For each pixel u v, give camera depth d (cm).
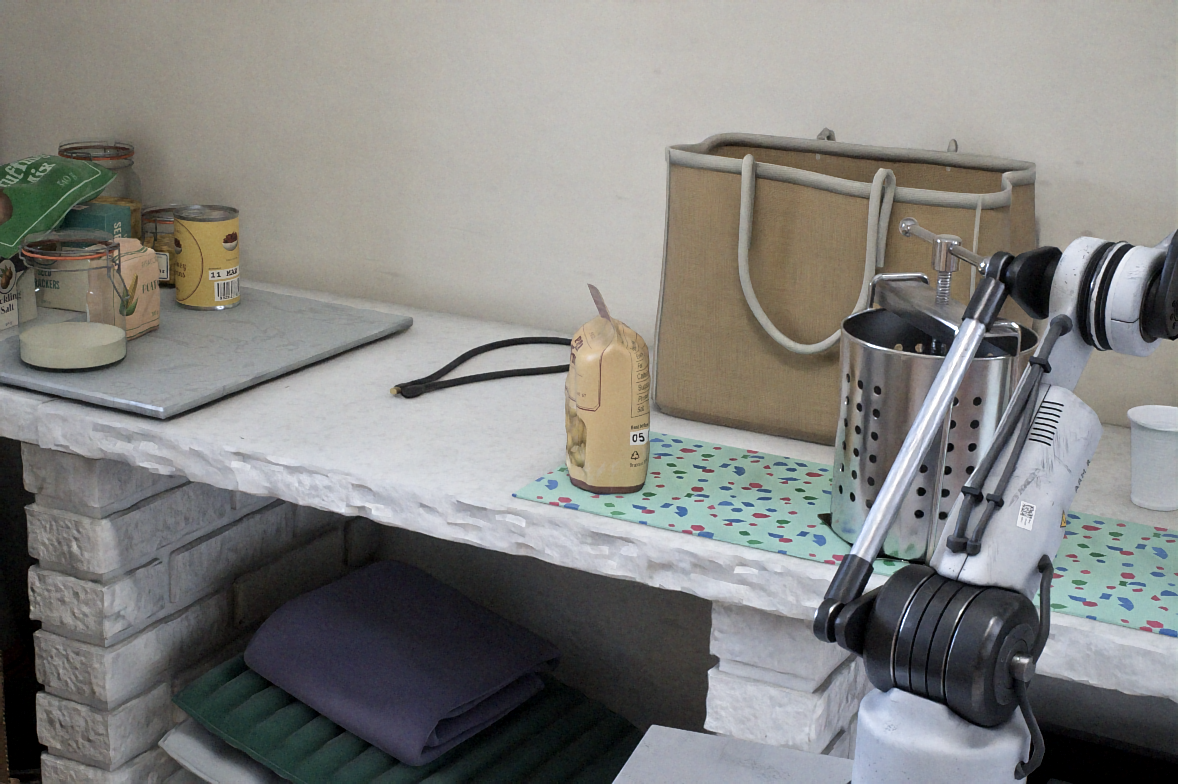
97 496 201.4
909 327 173.8
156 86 251.4
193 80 248.5
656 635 236.6
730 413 197.0
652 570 169.6
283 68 241.6
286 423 194.9
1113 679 152.3
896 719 113.6
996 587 114.6
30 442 201.2
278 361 209.5
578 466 178.7
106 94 255.5
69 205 224.8
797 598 163.3
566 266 230.0
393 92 235.1
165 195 255.1
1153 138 195.3
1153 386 201.4
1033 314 123.8
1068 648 153.1
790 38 210.3
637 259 225.4
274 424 194.5
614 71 220.9
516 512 174.5
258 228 249.4
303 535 236.2
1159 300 118.4
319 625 210.3
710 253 193.1
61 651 209.4
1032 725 112.7
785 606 163.8
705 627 233.1
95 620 205.7
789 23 210.0
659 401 201.0
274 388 206.0
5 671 270.4
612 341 172.9
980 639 109.7
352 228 242.7
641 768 143.2
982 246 183.0
